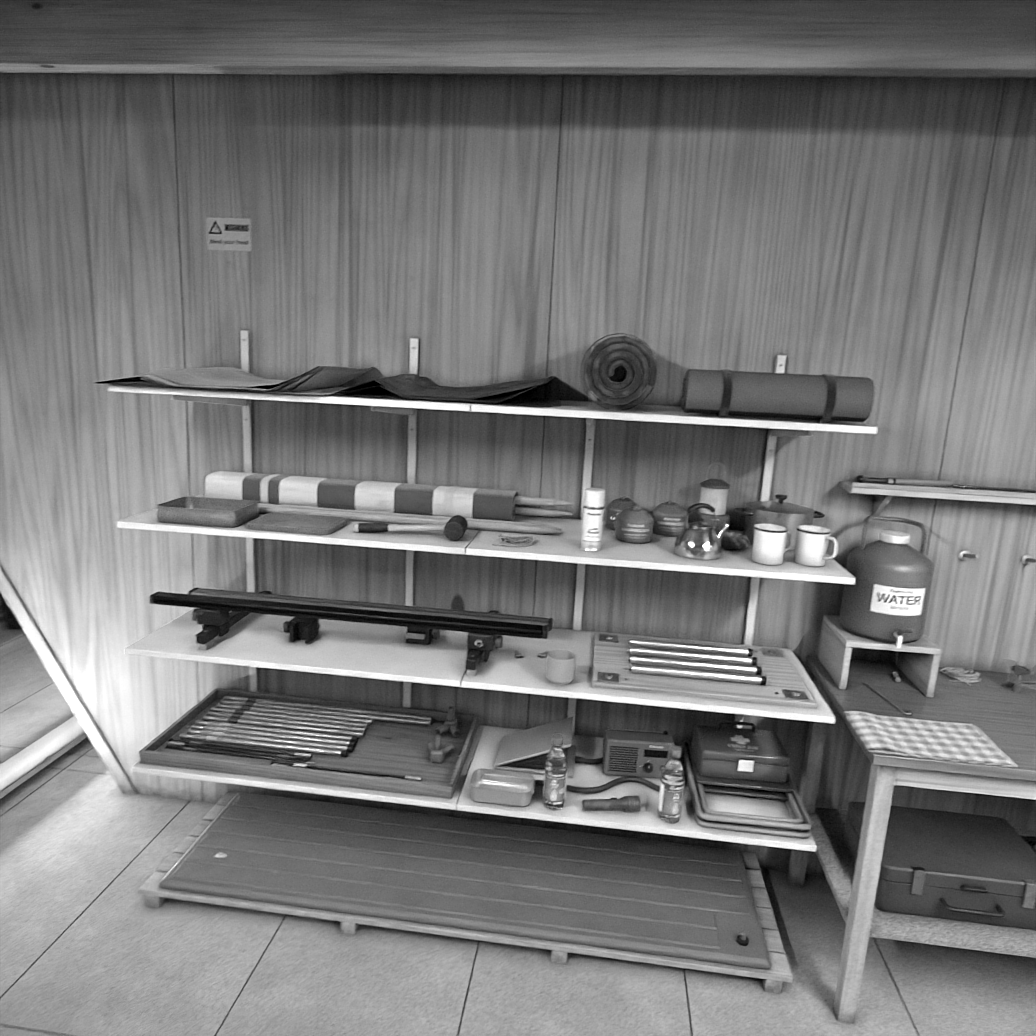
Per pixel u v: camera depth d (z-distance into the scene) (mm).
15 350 2581
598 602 2501
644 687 2055
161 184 2407
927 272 2183
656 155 2210
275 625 2425
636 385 1903
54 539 2706
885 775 1861
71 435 2618
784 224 2204
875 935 1962
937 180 2133
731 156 2186
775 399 1830
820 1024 1999
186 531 2087
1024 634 2351
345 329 2426
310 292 2416
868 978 2160
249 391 1972
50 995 1974
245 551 2623
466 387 2251
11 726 3328
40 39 1823
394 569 2567
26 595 2766
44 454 2645
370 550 2565
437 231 2330
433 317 2383
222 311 2464
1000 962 2244
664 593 2467
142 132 2382
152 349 2519
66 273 2504
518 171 2266
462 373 2407
